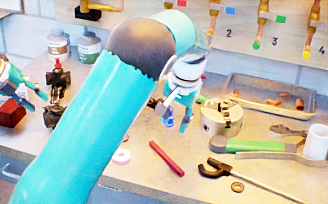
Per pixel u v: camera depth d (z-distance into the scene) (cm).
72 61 156.1
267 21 123.0
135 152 114.6
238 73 146.3
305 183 106.8
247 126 126.6
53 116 118.2
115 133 55.2
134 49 53.0
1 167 124.5
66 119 55.3
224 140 116.0
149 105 133.6
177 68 86.4
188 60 75.7
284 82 142.5
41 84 141.8
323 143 110.1
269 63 144.5
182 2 120.1
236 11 124.5
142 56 53.2
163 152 113.1
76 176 54.7
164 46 54.2
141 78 54.0
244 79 145.8
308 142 112.7
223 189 104.2
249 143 115.6
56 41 150.9
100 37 161.1
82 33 162.7
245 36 127.6
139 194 106.7
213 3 119.4
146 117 128.4
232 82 146.4
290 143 116.6
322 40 120.5
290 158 114.0
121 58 53.8
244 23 125.6
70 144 54.2
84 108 54.2
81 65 153.8
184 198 102.3
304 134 122.5
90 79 55.0
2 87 104.2
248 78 145.2
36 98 134.5
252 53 129.8
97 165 55.8
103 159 56.0
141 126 124.5
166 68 55.7
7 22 171.7
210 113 121.2
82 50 150.8
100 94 53.7
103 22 141.0
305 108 135.3
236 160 113.5
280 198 102.2
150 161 111.8
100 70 54.4
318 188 105.4
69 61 156.0
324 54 122.4
